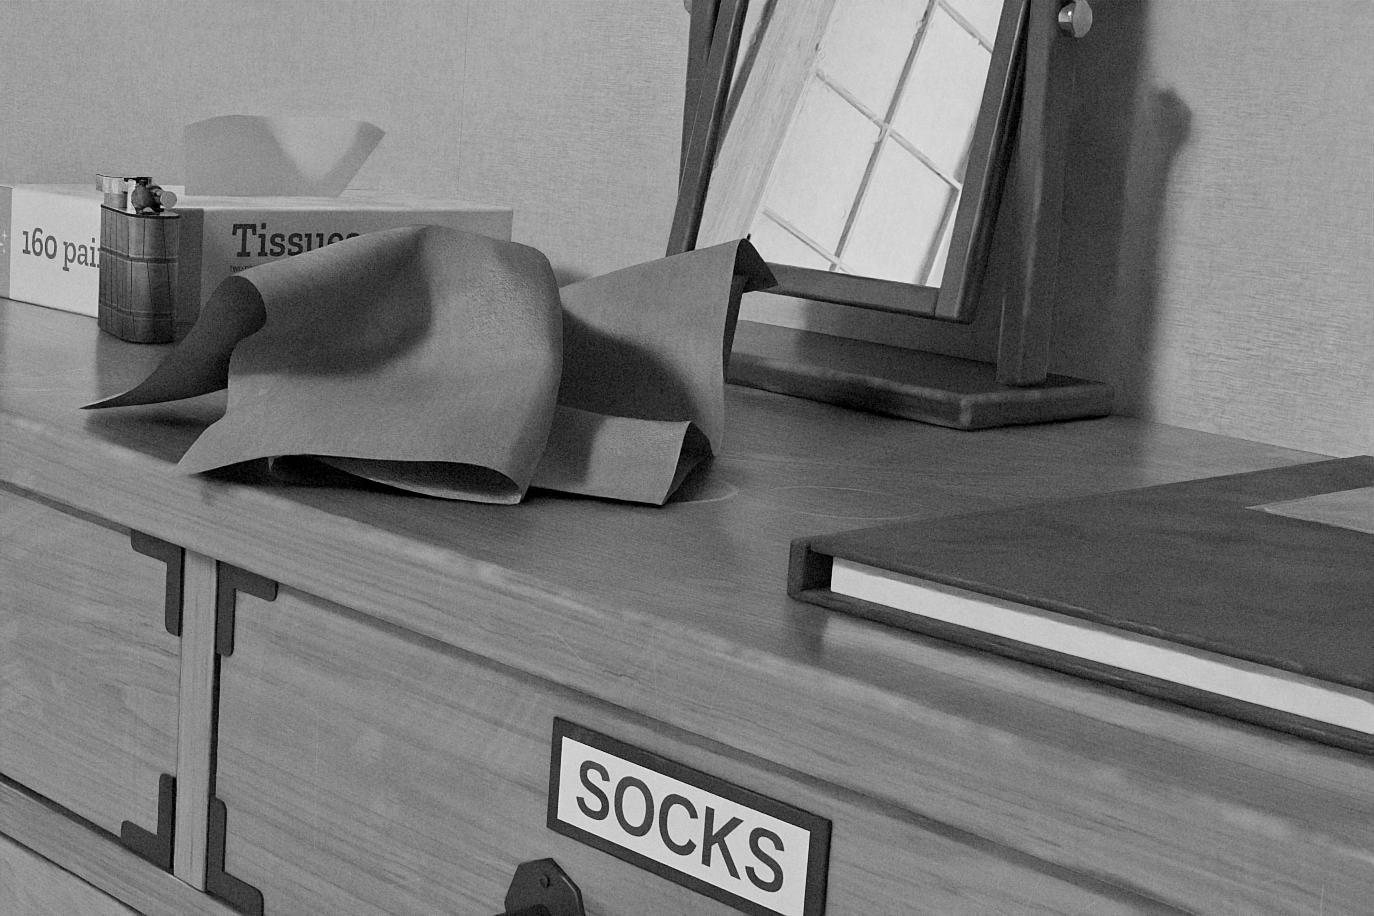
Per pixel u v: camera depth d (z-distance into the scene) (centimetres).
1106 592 56.4
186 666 74.9
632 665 58.1
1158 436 93.8
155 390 78.2
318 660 69.8
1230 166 96.5
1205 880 46.4
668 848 59.0
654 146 120.9
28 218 109.3
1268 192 95.3
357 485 71.7
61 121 163.5
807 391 96.6
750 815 56.9
